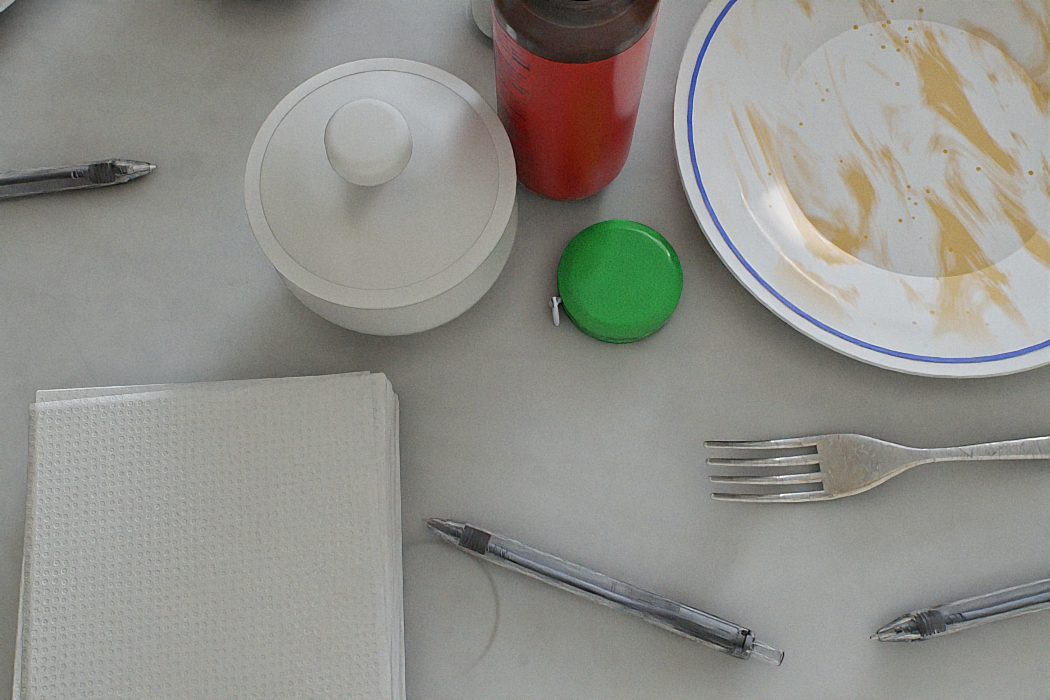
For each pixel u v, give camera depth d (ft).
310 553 1.149
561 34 1.016
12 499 1.298
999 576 1.270
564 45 1.021
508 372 1.341
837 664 1.242
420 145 1.161
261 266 1.382
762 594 1.265
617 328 1.315
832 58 1.447
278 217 1.160
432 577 1.271
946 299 1.339
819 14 1.453
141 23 1.483
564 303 1.330
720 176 1.365
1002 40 1.449
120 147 1.430
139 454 1.179
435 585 1.268
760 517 1.290
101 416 1.192
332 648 1.121
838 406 1.328
